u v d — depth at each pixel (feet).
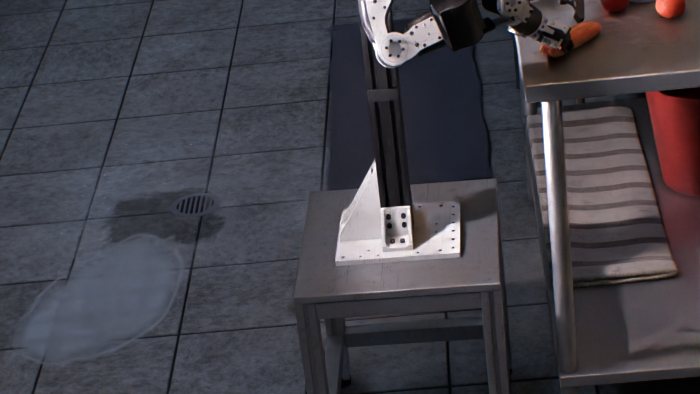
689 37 11.573
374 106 12.049
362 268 12.229
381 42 10.972
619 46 11.571
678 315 12.712
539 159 14.855
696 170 14.024
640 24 11.840
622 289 13.096
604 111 15.487
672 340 12.444
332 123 17.925
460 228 12.554
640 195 14.187
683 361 12.207
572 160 14.836
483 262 12.120
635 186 14.319
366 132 17.696
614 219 13.911
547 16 12.128
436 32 10.990
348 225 12.455
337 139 17.597
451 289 11.903
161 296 15.390
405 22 19.983
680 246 13.535
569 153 14.947
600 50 11.550
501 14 11.066
